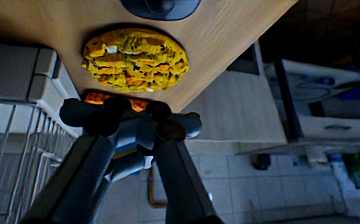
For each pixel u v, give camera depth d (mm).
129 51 162
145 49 161
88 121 101
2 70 159
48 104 173
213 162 1300
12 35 160
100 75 199
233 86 928
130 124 108
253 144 1114
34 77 164
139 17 146
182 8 129
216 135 794
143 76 191
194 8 129
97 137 94
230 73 957
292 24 1433
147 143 110
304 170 1493
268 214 1284
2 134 437
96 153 89
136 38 155
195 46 181
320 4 1270
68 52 184
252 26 159
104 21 149
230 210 1220
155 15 134
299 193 1409
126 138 107
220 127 815
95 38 160
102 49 160
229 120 842
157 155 104
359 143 1014
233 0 135
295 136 940
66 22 149
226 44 179
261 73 1042
